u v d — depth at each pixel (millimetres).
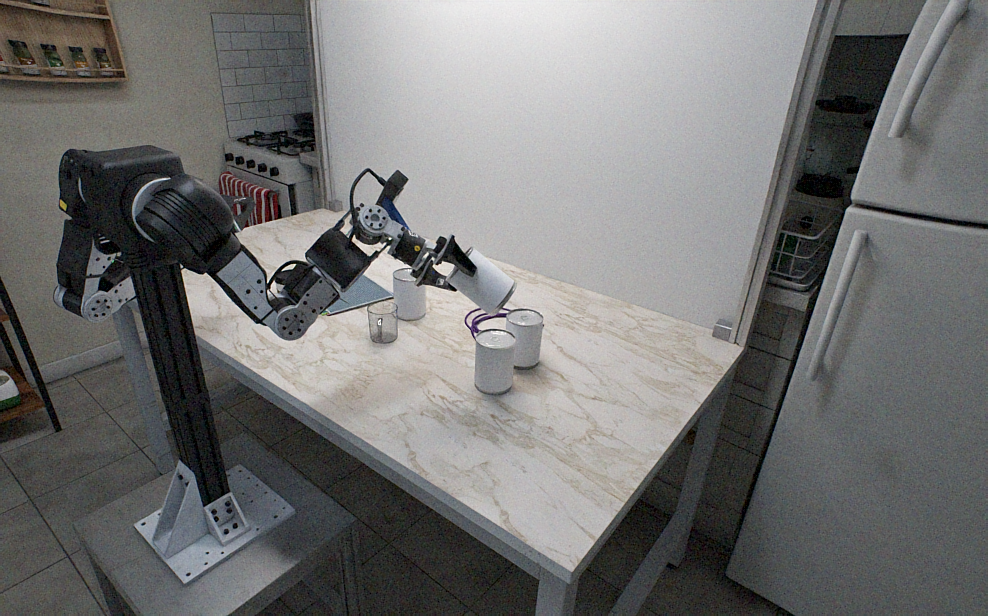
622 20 1326
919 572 1310
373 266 1731
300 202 2510
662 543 1538
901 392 1207
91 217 901
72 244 987
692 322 1476
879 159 1099
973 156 1019
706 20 1218
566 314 1494
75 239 983
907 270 1129
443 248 970
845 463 1332
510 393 1168
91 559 1227
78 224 977
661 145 1370
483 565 1721
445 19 1625
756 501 1517
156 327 967
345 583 1315
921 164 1062
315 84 2000
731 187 1305
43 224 2269
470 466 974
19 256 2246
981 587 1251
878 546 1346
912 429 1217
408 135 1865
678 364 1294
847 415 1294
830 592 1463
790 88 1165
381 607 1586
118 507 1249
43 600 1577
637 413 1125
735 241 1340
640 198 1448
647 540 1827
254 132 2750
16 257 2241
